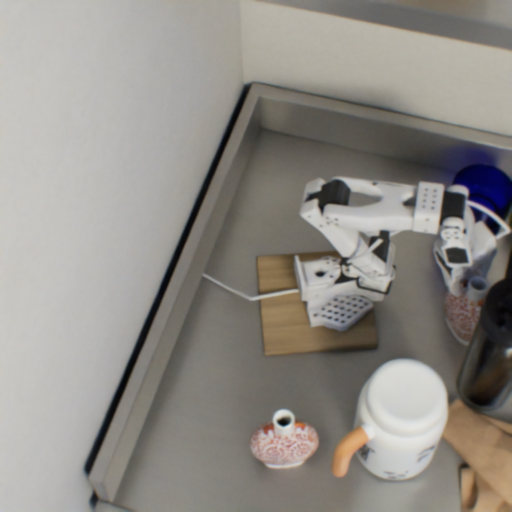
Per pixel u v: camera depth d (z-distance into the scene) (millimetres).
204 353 1246
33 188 778
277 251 1327
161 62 1014
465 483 1136
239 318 1273
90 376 1045
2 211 733
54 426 971
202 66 1171
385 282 1180
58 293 890
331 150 1420
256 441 1110
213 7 1153
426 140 1351
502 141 1319
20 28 688
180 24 1045
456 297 1197
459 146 1340
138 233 1086
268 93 1378
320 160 1410
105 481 1088
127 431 1127
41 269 836
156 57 995
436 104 1320
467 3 821
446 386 1212
